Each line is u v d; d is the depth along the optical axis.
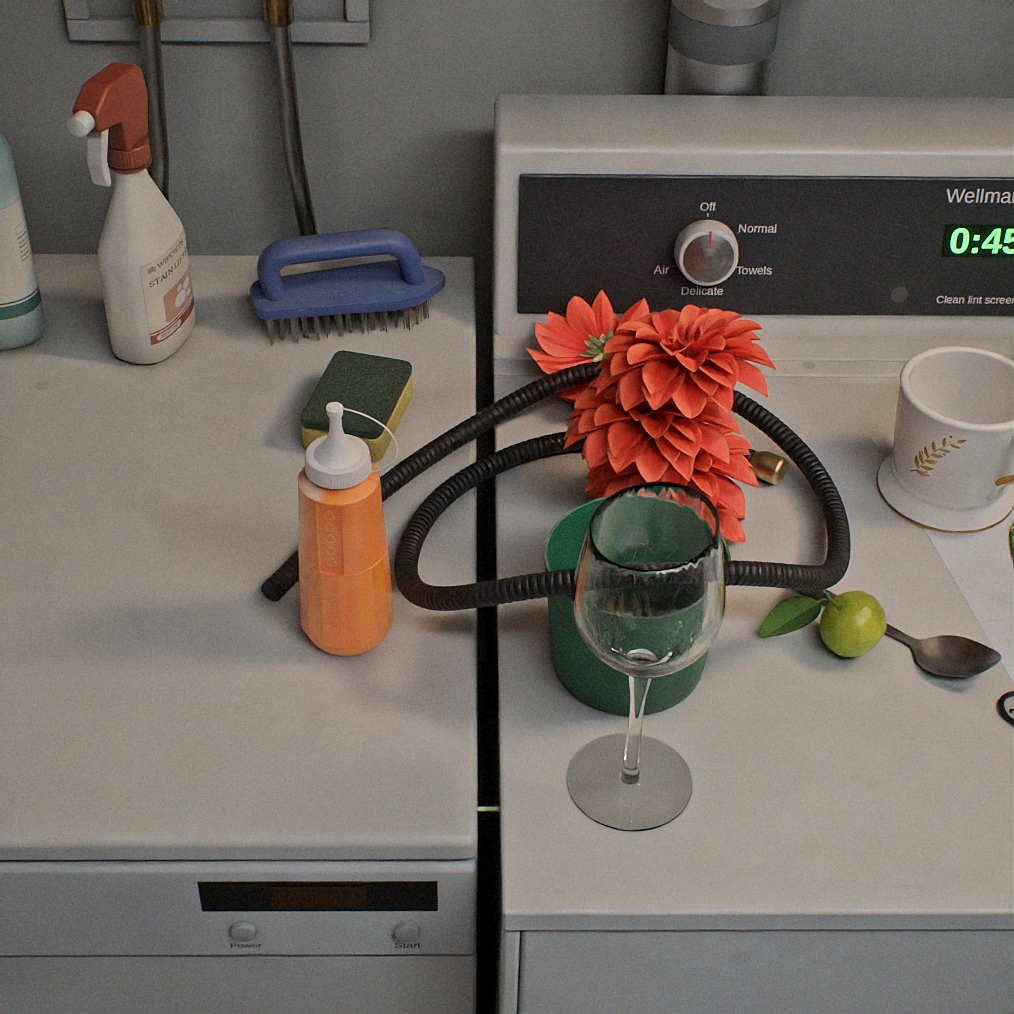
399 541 1.261
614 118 1.412
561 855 1.052
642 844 1.060
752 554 1.257
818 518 1.287
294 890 1.085
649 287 1.430
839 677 1.167
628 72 1.538
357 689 1.151
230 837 1.059
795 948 1.056
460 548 1.256
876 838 1.066
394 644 1.183
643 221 1.404
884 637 1.196
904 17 1.507
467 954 1.138
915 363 1.269
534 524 1.277
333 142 1.581
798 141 1.389
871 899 1.032
